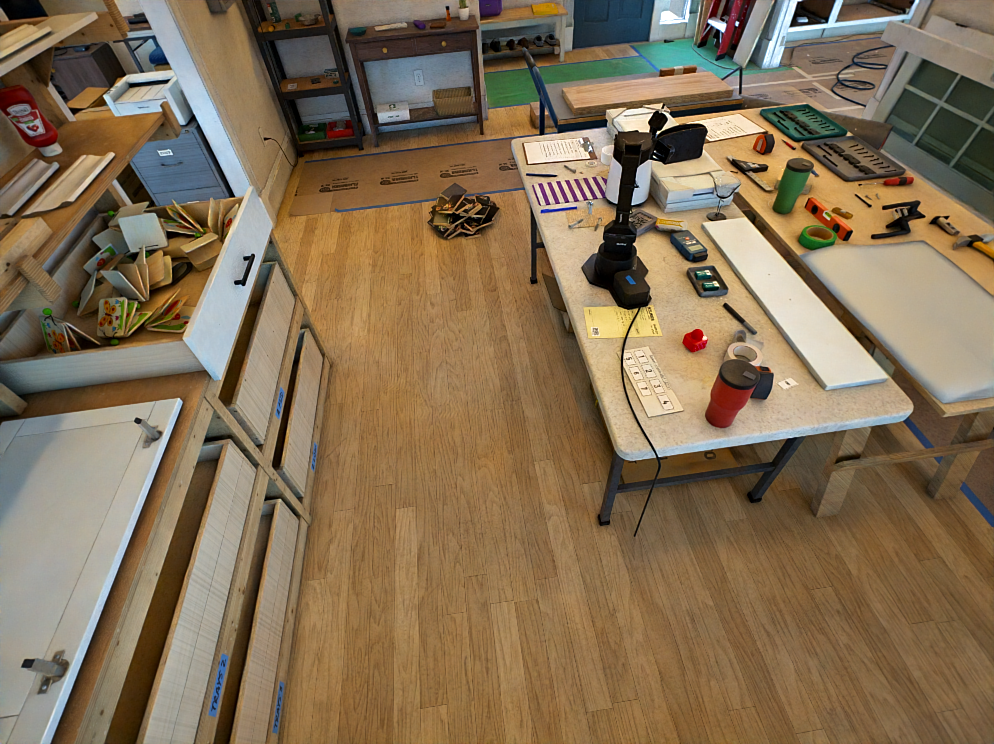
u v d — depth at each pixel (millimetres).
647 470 1936
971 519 1769
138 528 1027
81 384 1309
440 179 3744
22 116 1292
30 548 971
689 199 1827
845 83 4508
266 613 1478
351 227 3359
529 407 2230
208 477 1408
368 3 3725
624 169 1316
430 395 2314
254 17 3662
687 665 1521
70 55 4700
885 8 5464
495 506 1916
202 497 1365
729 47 5167
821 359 1301
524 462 2040
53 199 1172
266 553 1557
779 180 1860
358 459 2100
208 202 1728
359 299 2829
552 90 2819
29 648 847
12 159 1462
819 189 1867
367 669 1567
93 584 915
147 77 2888
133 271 1435
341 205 3570
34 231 1036
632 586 1686
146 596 994
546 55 5577
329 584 1754
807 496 1865
